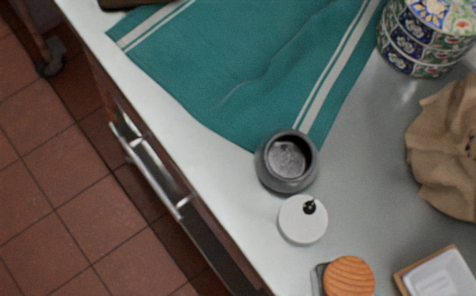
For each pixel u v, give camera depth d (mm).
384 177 851
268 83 880
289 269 799
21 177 1755
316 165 797
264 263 800
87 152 1792
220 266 1441
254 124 869
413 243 819
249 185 838
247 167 847
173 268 1681
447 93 857
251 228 816
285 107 881
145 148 1539
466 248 819
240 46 915
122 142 961
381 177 851
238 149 856
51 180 1756
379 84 904
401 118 885
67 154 1787
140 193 1754
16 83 1862
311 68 906
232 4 941
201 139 859
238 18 932
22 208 1722
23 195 1736
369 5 947
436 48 820
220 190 834
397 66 901
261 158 792
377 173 853
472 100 841
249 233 814
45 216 1717
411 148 829
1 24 1935
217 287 1668
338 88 895
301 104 884
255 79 892
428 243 819
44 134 1806
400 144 870
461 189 781
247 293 1421
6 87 1856
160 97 880
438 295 772
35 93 1853
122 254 1689
